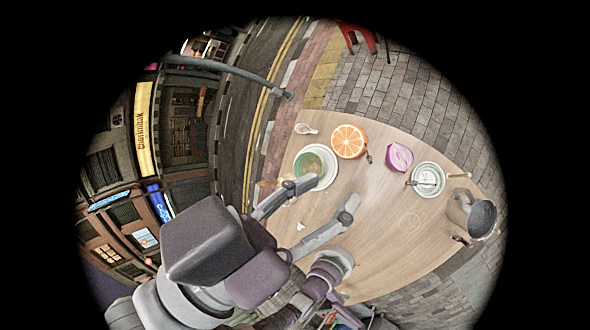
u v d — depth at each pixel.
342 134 0.203
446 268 0.372
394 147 0.155
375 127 0.185
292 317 0.184
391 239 0.257
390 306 0.855
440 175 0.109
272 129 1.272
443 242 0.135
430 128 0.257
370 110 0.510
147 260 2.108
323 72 0.484
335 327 0.905
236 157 2.225
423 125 0.288
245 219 0.060
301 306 0.225
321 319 1.220
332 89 0.576
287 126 1.108
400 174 0.194
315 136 0.311
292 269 1.882
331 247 0.396
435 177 0.123
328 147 0.300
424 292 0.532
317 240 0.057
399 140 0.159
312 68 0.497
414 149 0.142
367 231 0.307
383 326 0.708
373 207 0.275
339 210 0.074
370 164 0.240
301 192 0.101
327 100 0.677
